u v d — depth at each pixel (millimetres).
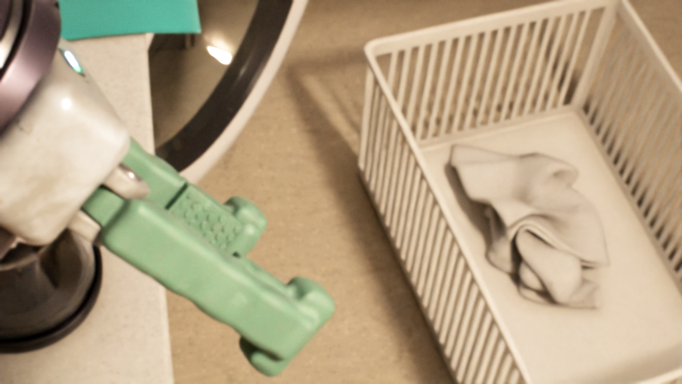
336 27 1980
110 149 384
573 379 1662
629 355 1692
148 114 703
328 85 1911
